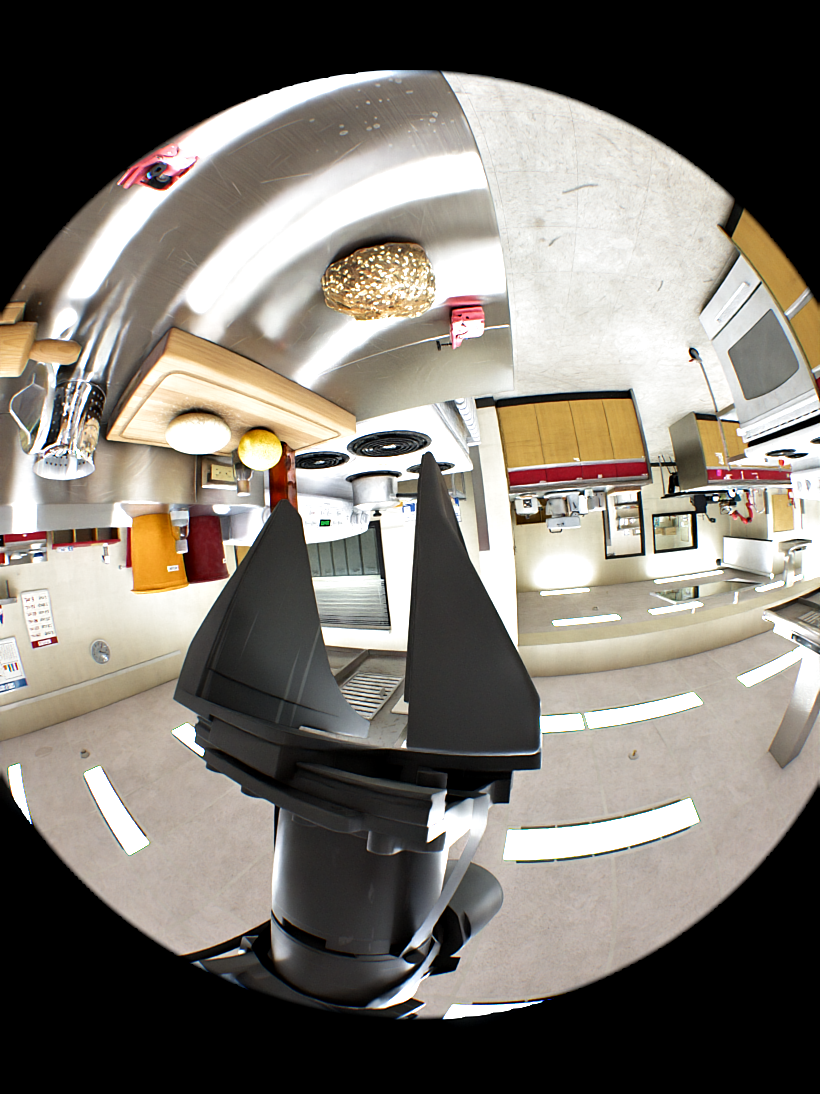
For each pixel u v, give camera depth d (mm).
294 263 171
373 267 175
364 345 337
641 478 2086
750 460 953
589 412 2184
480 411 2476
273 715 88
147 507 431
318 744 57
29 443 101
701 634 2048
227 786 1292
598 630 2720
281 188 80
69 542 1639
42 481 177
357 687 1166
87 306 77
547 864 697
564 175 292
